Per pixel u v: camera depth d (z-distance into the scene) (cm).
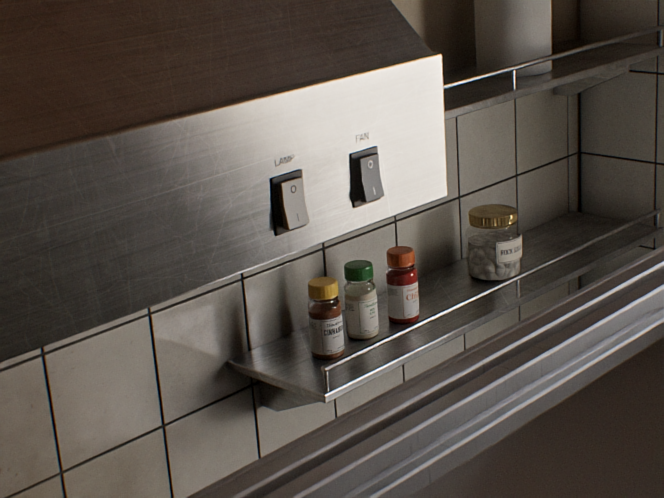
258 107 92.7
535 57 172.9
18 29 85.8
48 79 84.4
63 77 85.2
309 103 96.7
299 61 98.7
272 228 96.1
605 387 89.2
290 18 101.5
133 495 150.1
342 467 62.3
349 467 62.5
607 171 208.3
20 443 136.5
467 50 184.7
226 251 92.9
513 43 171.6
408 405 69.3
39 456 138.7
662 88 196.7
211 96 91.3
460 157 186.8
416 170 108.0
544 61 168.0
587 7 202.2
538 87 167.6
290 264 163.5
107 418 145.1
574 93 199.4
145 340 147.3
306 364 155.1
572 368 78.4
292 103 95.3
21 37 85.5
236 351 158.8
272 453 64.2
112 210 84.3
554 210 208.8
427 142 108.4
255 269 158.7
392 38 106.8
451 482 76.5
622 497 94.2
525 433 82.0
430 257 185.6
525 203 202.0
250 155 93.0
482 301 173.0
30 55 84.9
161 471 152.8
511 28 171.0
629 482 94.7
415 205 108.7
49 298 81.8
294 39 100.1
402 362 155.9
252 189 93.7
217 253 92.2
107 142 83.0
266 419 165.2
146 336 147.3
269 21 99.9
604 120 205.9
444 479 75.8
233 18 97.9
